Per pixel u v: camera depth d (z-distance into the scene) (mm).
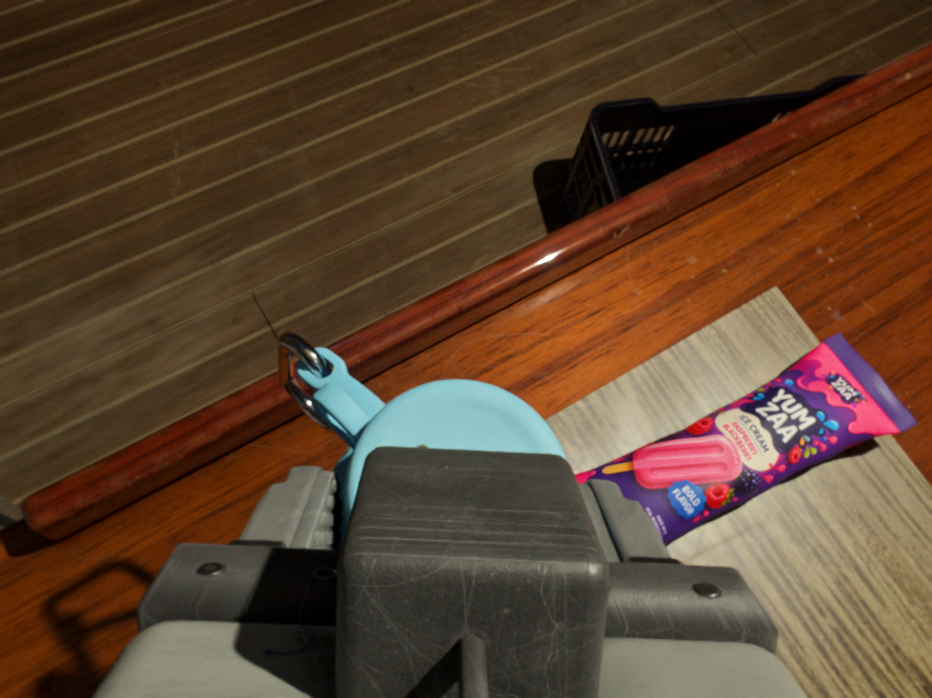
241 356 1187
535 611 93
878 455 429
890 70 495
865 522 415
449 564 92
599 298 448
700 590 130
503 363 427
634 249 462
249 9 1423
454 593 93
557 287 448
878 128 516
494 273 412
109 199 1256
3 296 1179
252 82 1367
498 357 428
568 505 107
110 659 354
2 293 1181
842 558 406
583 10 1512
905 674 389
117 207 1253
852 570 405
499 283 411
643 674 108
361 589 92
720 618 123
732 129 1286
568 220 1311
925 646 395
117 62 1351
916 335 462
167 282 1216
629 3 1531
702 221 475
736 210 480
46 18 1367
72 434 1118
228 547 135
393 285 1258
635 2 1534
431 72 1418
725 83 1485
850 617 396
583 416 418
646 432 419
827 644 390
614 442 415
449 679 95
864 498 419
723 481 379
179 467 370
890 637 394
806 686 381
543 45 1469
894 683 386
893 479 425
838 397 405
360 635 94
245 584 125
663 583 132
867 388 420
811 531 410
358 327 1225
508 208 1333
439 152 1358
